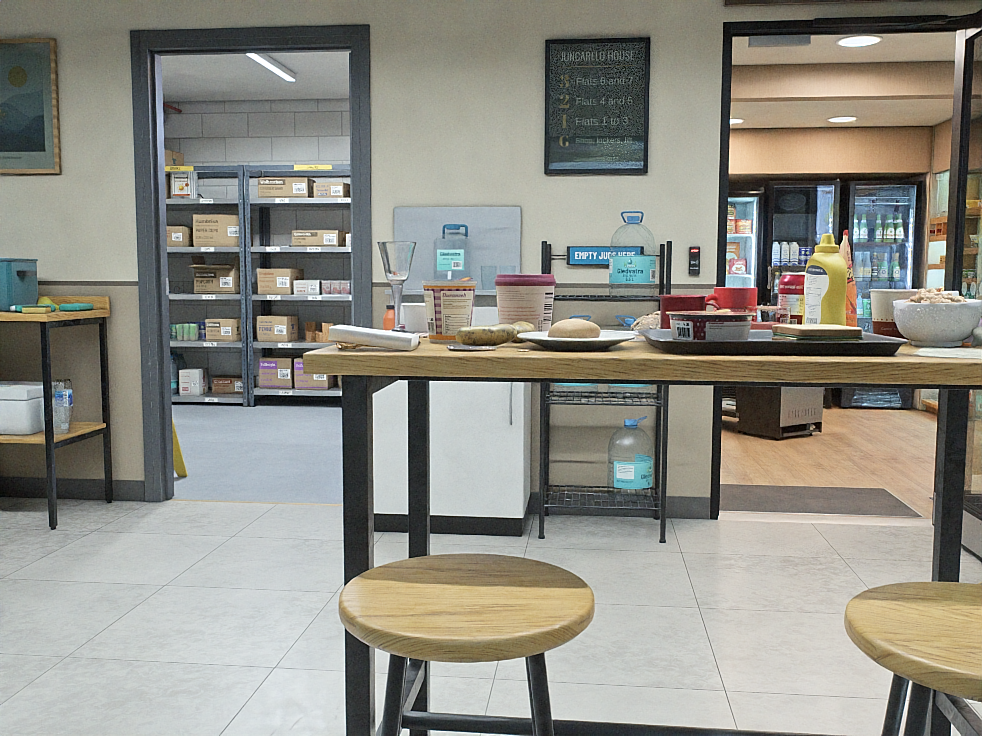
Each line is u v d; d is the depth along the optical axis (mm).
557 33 3929
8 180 4260
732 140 7326
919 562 3456
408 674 1869
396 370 1352
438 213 4041
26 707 2276
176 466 4842
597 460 4085
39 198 4252
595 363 1320
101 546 3620
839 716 2245
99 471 4348
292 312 7796
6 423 3935
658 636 2739
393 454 3741
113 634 2738
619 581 3229
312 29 4029
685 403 4019
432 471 3730
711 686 2407
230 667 2512
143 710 2263
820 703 2313
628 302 4004
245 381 7418
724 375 1301
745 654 2611
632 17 3889
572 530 3872
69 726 2182
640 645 2672
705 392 4005
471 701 2317
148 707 2279
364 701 1439
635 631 2776
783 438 6080
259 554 3524
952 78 5005
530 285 1646
